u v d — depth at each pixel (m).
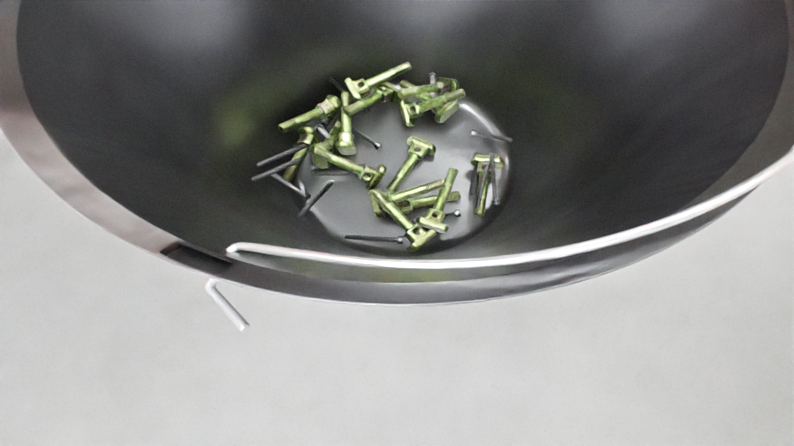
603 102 0.314
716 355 0.358
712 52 0.234
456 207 0.411
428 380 0.351
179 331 0.368
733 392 0.347
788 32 0.195
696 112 0.225
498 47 0.397
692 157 0.199
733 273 0.387
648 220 0.165
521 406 0.343
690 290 0.381
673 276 0.386
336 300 0.136
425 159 0.433
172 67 0.294
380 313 0.374
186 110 0.299
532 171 0.384
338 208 0.411
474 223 0.403
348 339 0.365
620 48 0.303
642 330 0.367
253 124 0.376
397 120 0.453
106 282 0.386
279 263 0.169
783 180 0.426
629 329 0.367
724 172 0.166
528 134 0.403
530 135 0.400
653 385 0.349
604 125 0.305
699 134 0.210
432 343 0.363
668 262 0.392
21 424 0.339
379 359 0.358
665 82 0.261
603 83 0.316
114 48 0.252
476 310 0.374
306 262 0.195
